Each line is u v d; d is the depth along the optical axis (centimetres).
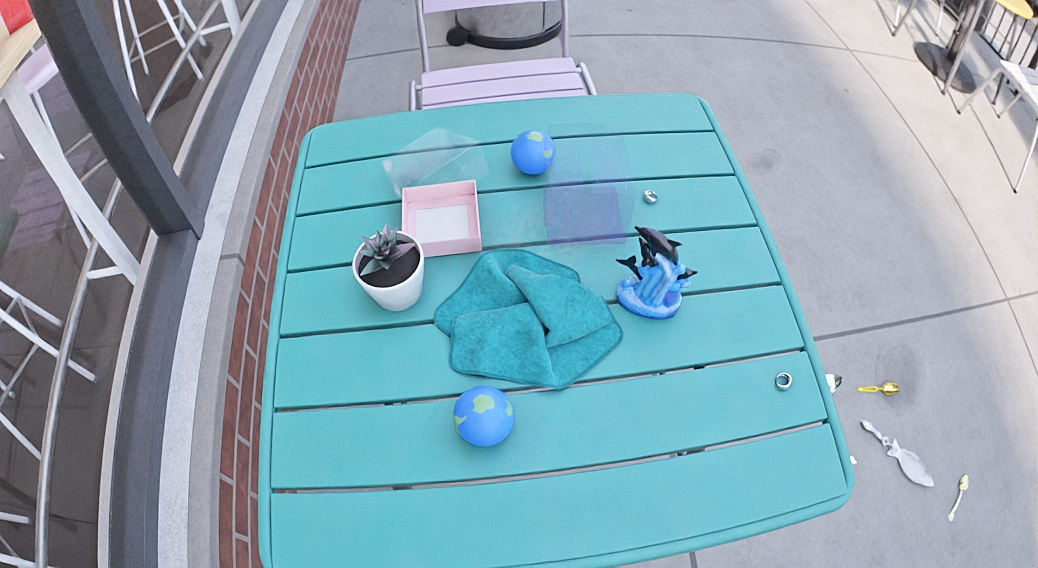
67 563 103.9
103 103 73.8
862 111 207.7
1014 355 142.8
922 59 238.1
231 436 95.6
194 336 97.2
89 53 64.4
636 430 61.1
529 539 54.6
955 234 171.6
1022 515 111.7
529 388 64.6
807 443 59.5
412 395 63.2
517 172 81.7
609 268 72.7
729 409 62.2
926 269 162.2
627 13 239.2
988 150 203.1
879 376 141.3
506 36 214.8
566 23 136.1
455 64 214.5
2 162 205.7
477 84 136.1
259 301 119.6
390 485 57.9
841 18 256.7
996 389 136.4
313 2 163.2
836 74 222.0
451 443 60.2
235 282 103.0
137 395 85.0
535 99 91.4
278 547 52.8
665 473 58.3
